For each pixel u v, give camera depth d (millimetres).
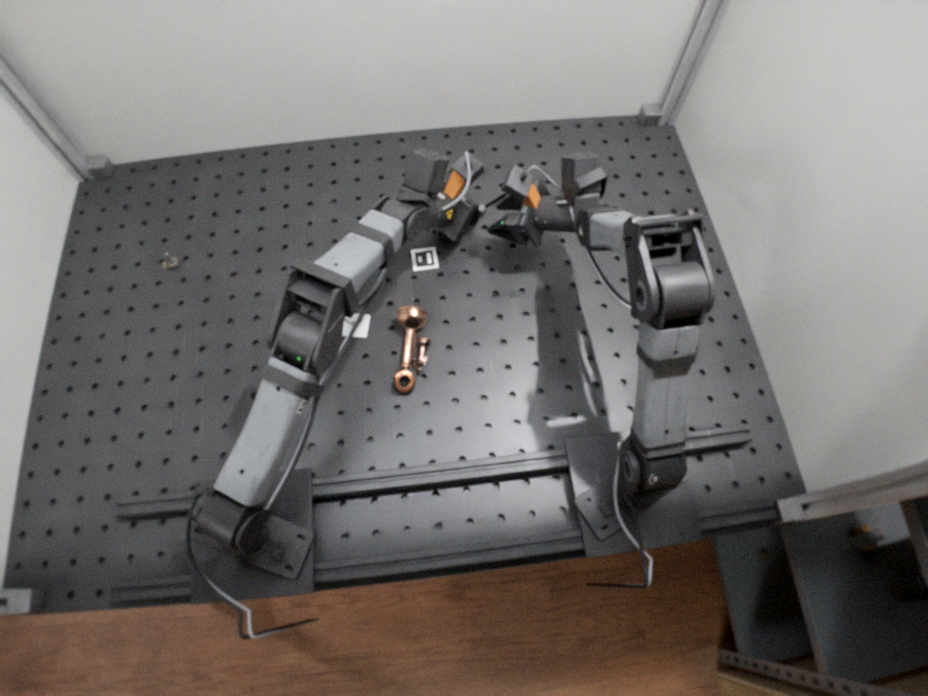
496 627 1457
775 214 897
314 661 1414
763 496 885
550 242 1080
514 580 1507
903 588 1005
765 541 1412
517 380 962
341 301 692
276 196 1117
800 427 892
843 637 1005
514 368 971
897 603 1029
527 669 1416
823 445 837
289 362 756
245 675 1395
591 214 786
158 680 1381
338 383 956
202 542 800
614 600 1488
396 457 904
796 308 872
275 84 1032
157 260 1052
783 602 1350
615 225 696
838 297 772
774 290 926
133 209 1102
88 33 865
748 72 913
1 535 818
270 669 1403
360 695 1383
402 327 1000
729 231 1047
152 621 1440
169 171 1143
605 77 1117
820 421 839
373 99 1101
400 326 1001
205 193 1119
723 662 1403
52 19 828
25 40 850
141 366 961
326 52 983
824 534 1086
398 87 1081
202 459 896
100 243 1067
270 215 1097
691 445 888
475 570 835
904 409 668
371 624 1455
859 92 676
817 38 735
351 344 985
